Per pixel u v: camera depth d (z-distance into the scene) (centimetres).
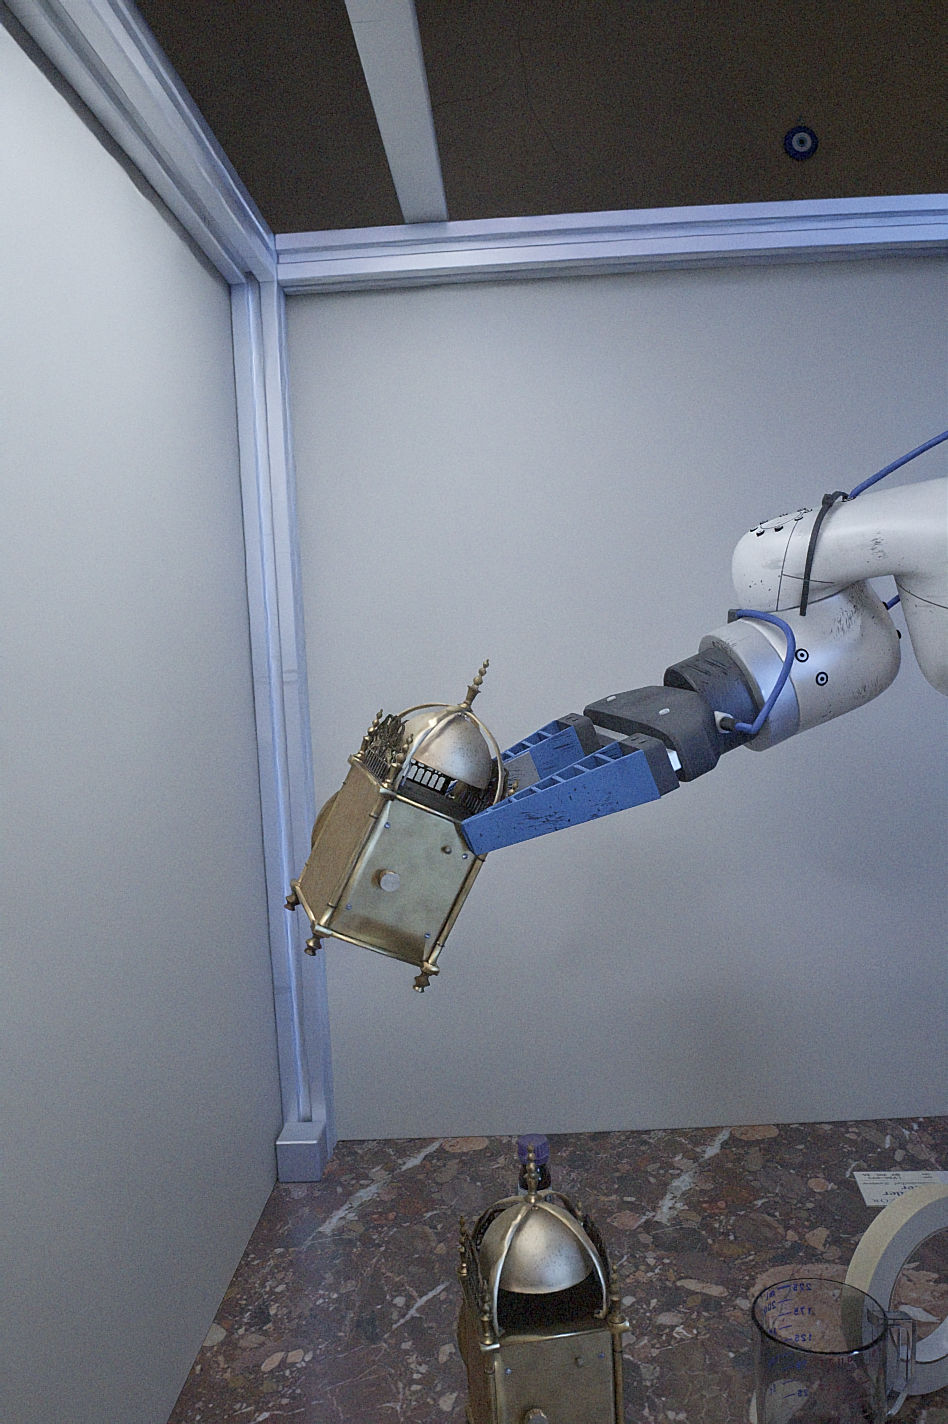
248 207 82.7
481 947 98.7
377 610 97.3
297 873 94.9
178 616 74.3
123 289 66.0
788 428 94.8
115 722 61.7
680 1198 86.4
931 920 96.9
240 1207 81.3
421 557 96.8
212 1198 74.6
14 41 51.6
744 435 95.0
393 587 97.1
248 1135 84.9
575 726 68.9
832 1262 75.9
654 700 64.9
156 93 60.7
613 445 95.6
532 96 243.5
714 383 94.9
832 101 241.5
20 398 51.2
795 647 60.5
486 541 96.5
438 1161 95.2
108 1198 56.6
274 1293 76.0
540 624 96.7
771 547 63.6
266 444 93.7
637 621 96.4
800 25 240.7
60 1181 51.1
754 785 96.8
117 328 64.8
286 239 91.7
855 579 61.3
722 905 97.5
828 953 97.4
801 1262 76.2
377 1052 99.6
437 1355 68.2
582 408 95.5
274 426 92.7
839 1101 98.2
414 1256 80.0
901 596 61.9
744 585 65.3
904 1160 90.1
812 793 96.6
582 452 95.7
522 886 98.2
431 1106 99.7
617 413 95.4
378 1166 94.8
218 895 80.5
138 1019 62.7
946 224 89.4
